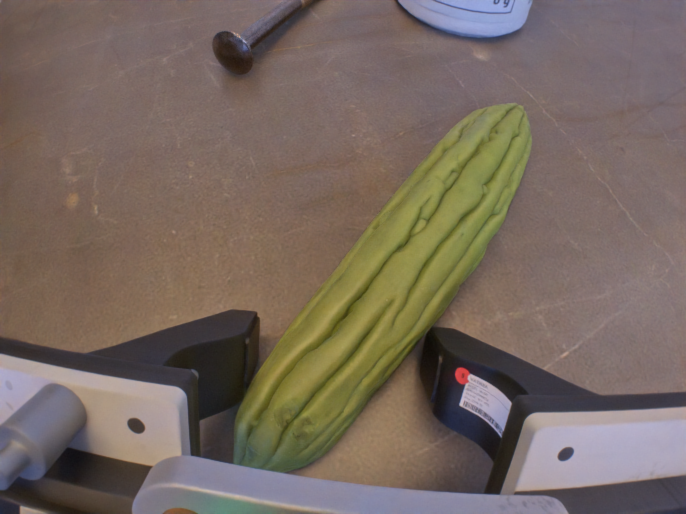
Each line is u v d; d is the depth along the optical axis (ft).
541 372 0.338
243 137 0.636
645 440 0.201
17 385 0.190
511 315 0.512
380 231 0.429
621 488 0.203
